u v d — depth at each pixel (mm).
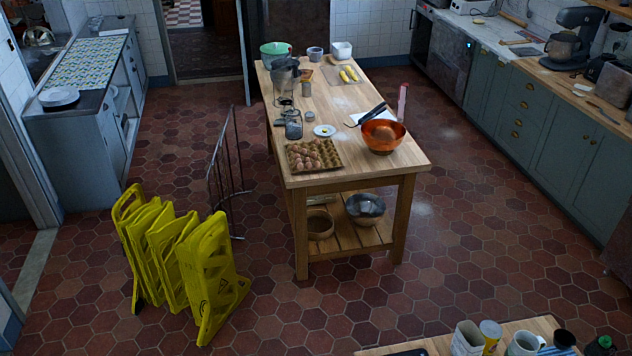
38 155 3231
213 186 3841
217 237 2368
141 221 2453
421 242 3263
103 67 3704
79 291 2929
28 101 3182
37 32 3938
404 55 5911
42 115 3047
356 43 5676
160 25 5067
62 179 3368
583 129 3115
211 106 5064
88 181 3423
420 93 5280
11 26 4368
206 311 2504
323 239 2983
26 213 3480
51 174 3325
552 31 4098
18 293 2920
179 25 7489
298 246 2779
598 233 3090
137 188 2623
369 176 2475
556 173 3438
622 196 2865
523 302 2820
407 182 2641
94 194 3503
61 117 3083
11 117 2894
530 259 3117
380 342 2600
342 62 3741
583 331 2645
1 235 3372
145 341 2621
